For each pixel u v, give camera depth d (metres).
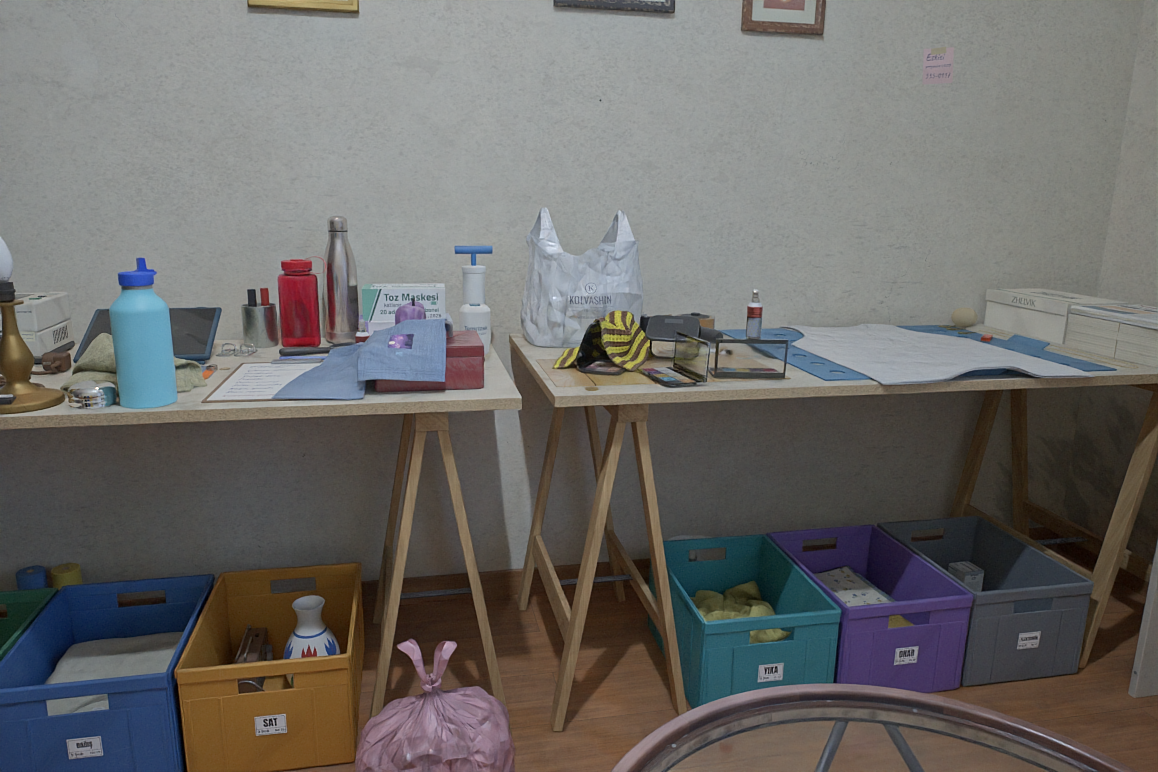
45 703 1.488
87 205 1.901
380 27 1.942
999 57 2.279
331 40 1.927
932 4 2.205
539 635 2.130
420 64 1.978
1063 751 1.106
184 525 2.114
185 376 1.557
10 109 1.827
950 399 2.499
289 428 2.113
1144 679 1.895
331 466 2.157
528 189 2.098
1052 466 2.635
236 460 2.104
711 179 2.190
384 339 1.537
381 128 1.993
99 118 1.866
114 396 1.418
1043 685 1.947
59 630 1.799
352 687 1.653
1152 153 2.321
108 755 1.534
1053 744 1.114
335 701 1.609
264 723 1.588
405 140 2.011
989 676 1.937
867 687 1.224
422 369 1.507
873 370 1.739
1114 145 2.415
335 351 1.751
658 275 2.221
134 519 2.085
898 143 2.276
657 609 1.823
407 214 2.052
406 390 1.537
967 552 2.340
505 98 2.036
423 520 2.243
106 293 1.952
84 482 2.040
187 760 1.576
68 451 2.016
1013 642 1.928
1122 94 2.383
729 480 2.408
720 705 1.176
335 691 1.604
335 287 1.942
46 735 1.501
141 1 1.831
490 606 2.273
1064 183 2.410
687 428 2.342
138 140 1.892
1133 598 2.374
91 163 1.884
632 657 2.037
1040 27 2.283
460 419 2.200
